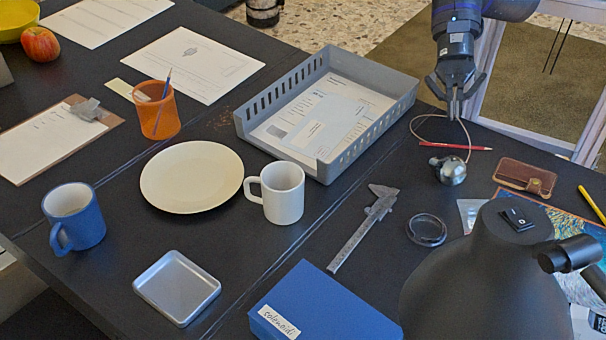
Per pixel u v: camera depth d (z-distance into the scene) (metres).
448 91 1.172
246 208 1.045
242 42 1.468
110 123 1.222
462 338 0.485
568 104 2.497
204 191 1.068
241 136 1.181
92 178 1.105
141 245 0.985
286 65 1.392
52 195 0.957
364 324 0.815
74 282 0.932
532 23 3.013
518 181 1.090
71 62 1.394
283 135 1.191
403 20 3.067
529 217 0.459
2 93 1.300
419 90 2.588
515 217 0.455
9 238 1.001
